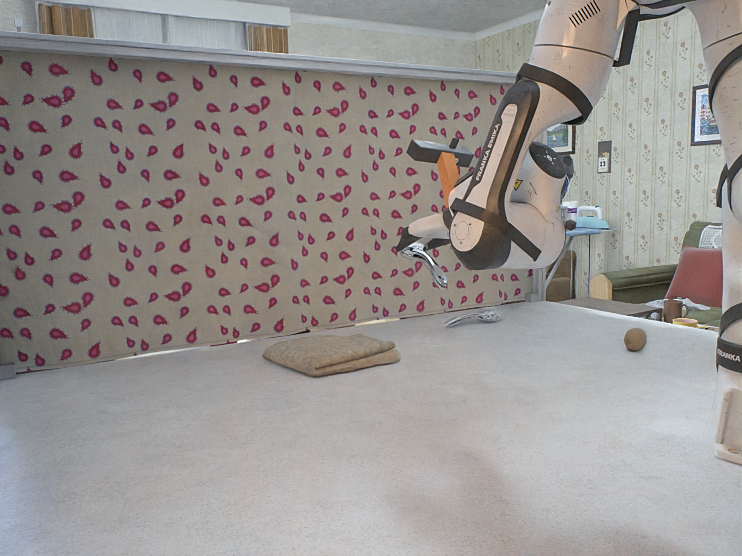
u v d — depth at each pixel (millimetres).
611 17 843
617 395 1081
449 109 1796
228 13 4783
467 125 1836
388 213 1746
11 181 1301
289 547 646
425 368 1279
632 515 688
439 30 5853
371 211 1725
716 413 856
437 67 1711
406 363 1321
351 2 4928
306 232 1641
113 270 1407
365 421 994
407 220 1771
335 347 1343
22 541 673
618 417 979
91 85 1348
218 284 1527
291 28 5210
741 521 670
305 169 1620
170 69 1430
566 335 1525
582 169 5113
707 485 751
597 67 855
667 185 4471
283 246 1592
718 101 811
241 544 654
